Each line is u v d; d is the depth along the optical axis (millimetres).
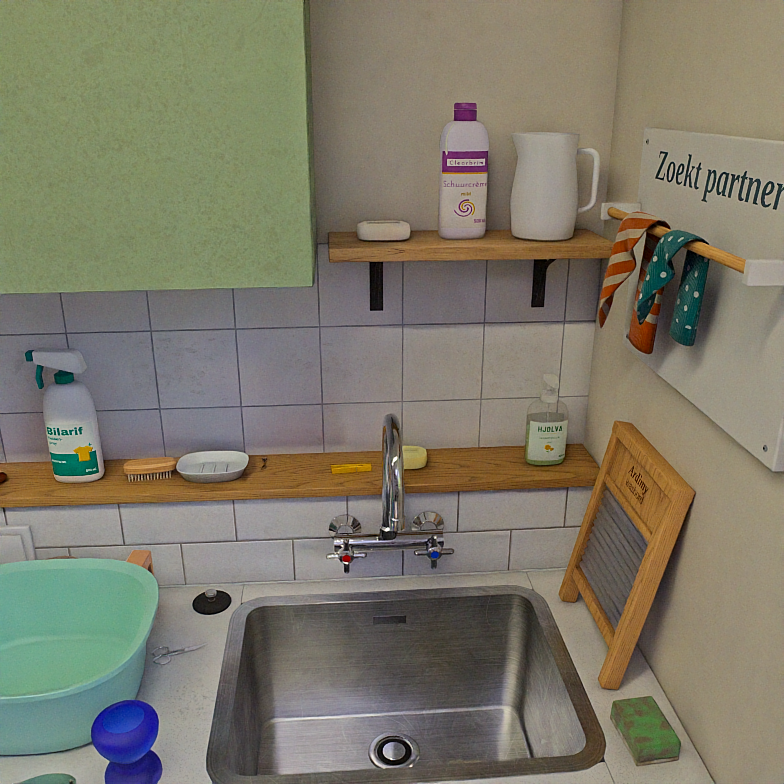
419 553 1307
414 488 1355
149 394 1406
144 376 1393
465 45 1240
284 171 968
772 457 822
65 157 941
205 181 965
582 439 1507
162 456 1452
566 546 1437
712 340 949
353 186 1307
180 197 969
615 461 1250
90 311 1344
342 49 1229
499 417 1477
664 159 1066
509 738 1391
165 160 952
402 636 1394
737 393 893
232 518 1362
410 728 1415
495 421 1479
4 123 921
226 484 1354
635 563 1131
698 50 988
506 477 1377
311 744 1379
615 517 1223
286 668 1398
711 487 996
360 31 1221
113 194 961
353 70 1241
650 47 1136
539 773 1007
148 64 911
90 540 1357
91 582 1242
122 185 959
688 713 1073
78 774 1005
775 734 852
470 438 1488
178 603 1357
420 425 1470
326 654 1394
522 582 1416
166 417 1425
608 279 1086
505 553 1432
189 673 1190
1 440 1417
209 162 957
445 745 1376
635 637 1118
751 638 903
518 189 1229
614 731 1076
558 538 1430
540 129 1297
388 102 1263
